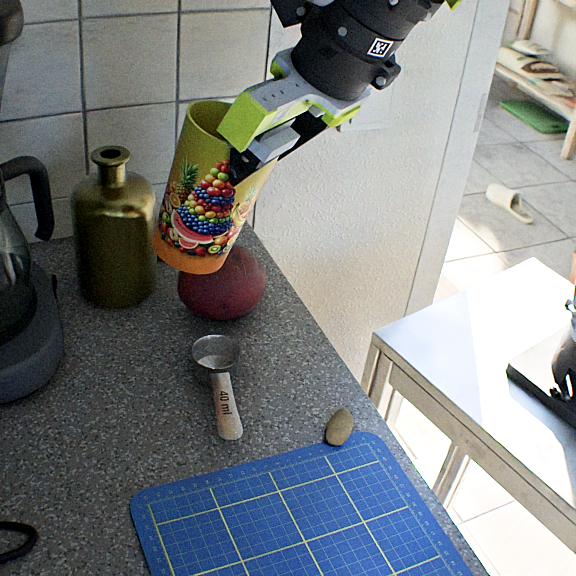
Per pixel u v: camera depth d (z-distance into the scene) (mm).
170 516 499
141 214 636
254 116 398
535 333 818
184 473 536
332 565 477
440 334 802
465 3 802
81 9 635
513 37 4007
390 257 1024
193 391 610
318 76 438
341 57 419
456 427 724
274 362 649
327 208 918
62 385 599
